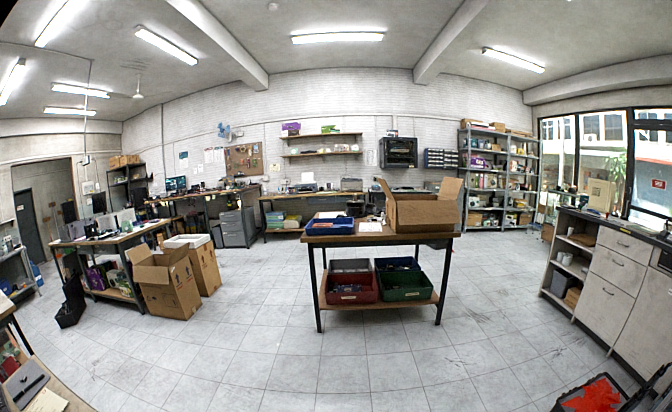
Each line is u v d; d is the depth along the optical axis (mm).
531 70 2382
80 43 682
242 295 2068
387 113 3576
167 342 1312
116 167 3180
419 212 1278
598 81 1513
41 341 719
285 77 3362
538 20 1195
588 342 1003
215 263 2162
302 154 3567
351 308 1555
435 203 1295
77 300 1255
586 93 1926
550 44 1514
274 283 2316
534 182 3824
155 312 1585
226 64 2194
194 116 3483
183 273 1635
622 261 799
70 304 1106
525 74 2591
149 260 1666
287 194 3382
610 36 734
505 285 2008
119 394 745
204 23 1326
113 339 1170
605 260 954
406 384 1101
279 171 3880
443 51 2129
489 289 1979
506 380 980
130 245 1564
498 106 3478
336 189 3773
